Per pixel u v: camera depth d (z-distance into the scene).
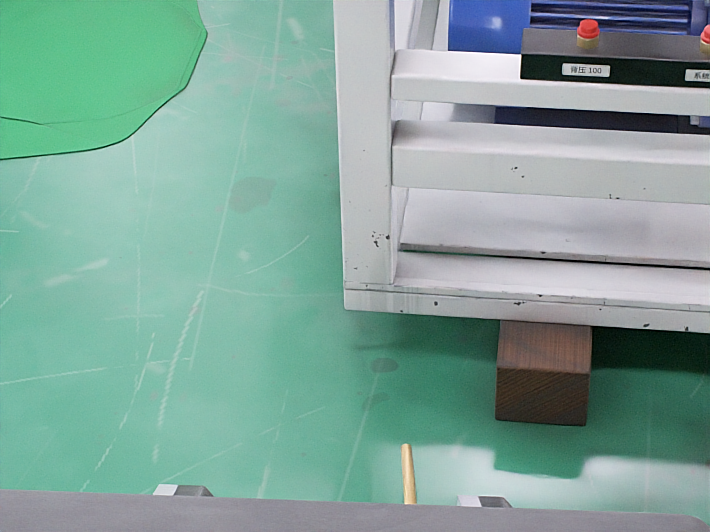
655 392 2.135
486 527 0.202
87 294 2.303
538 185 1.969
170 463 2.066
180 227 2.405
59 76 2.688
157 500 0.207
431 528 0.201
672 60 1.844
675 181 1.941
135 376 2.181
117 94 2.647
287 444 2.085
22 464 2.071
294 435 2.096
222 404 2.139
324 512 0.205
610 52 1.857
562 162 1.944
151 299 2.292
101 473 2.057
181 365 2.194
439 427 2.099
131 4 2.842
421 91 1.906
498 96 1.898
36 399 2.154
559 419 2.089
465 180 1.977
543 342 2.075
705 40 1.841
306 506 0.207
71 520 0.199
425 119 2.346
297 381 2.166
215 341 2.226
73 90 2.658
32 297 2.301
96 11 2.829
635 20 2.153
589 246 2.135
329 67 2.695
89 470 2.061
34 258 2.362
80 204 2.450
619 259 2.123
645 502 2.000
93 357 2.210
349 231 2.045
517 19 2.166
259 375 2.176
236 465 2.061
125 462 2.069
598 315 2.080
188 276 2.325
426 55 1.925
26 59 2.726
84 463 2.070
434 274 2.121
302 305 2.275
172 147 2.547
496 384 2.066
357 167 1.983
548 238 2.148
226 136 2.564
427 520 0.203
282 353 2.206
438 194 2.221
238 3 2.844
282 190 2.462
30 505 0.204
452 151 1.954
